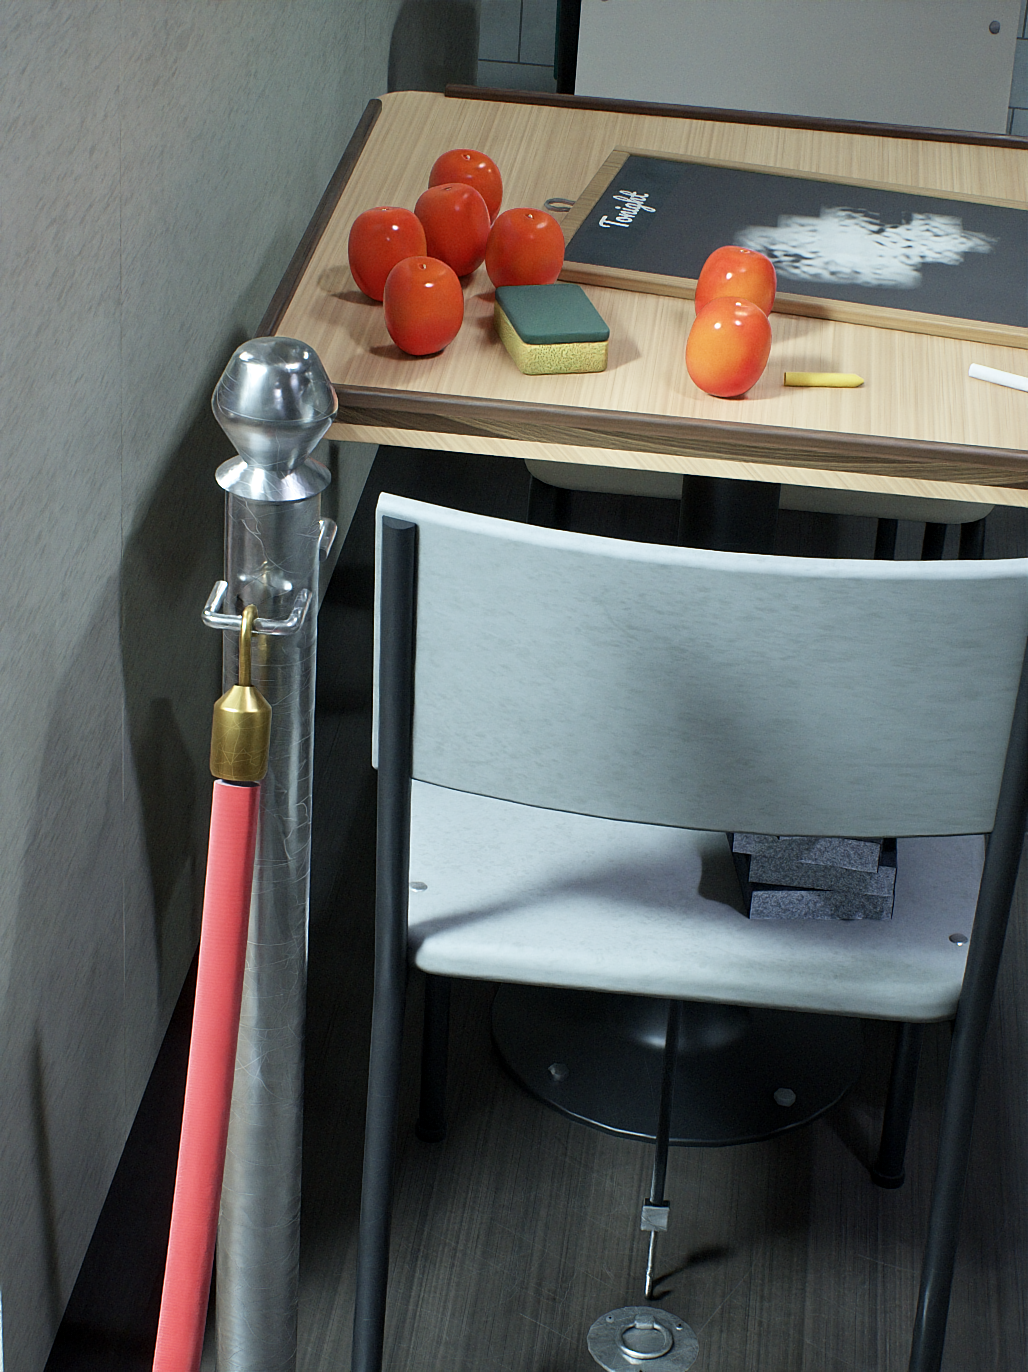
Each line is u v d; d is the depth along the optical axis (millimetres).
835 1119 2685
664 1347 2399
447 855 2157
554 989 2812
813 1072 2725
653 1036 2728
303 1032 1758
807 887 2101
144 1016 2627
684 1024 2724
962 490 2124
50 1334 2359
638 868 2156
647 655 1861
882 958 2074
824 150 2677
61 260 2033
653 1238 2449
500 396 2168
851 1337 2433
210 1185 1580
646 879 2144
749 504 2491
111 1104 2516
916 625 1837
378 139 2635
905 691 1868
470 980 2841
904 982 2051
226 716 1563
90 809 2312
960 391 2223
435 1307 2437
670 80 3020
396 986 2075
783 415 2167
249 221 2744
